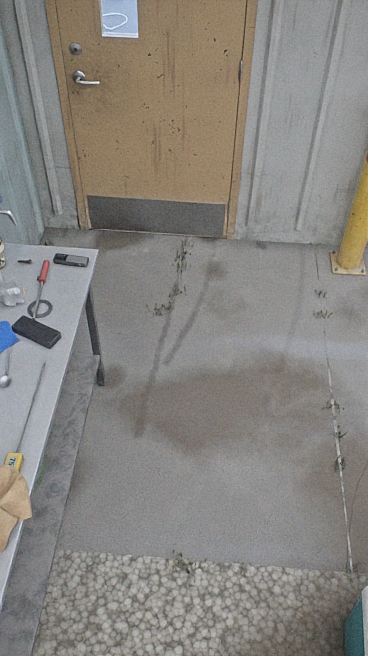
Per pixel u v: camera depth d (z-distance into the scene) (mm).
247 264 3498
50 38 2799
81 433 2393
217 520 2415
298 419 2759
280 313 3227
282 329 3146
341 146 3124
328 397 2850
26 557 2049
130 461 2587
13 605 1940
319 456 2628
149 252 3550
